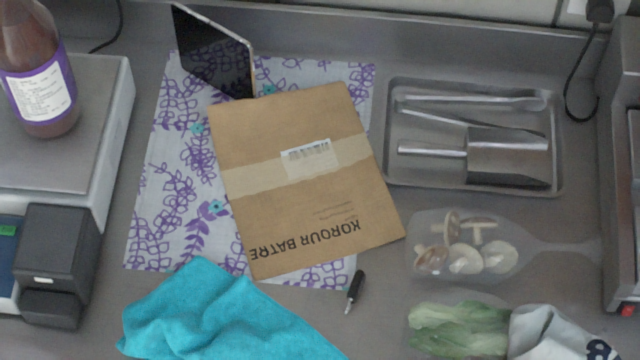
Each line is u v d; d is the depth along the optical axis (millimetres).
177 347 1282
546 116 1500
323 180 1440
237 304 1343
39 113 1286
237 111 1470
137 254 1387
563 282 1366
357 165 1441
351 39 1519
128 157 1467
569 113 1498
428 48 1518
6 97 1381
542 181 1413
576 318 1339
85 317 1341
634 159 1340
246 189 1434
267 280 1368
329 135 1478
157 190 1438
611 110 1389
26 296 1299
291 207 1419
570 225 1410
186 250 1390
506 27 1460
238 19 1504
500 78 1537
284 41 1540
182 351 1290
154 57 1557
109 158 1381
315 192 1431
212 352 1267
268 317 1339
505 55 1512
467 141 1427
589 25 1463
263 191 1432
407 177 1447
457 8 1467
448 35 1486
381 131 1459
